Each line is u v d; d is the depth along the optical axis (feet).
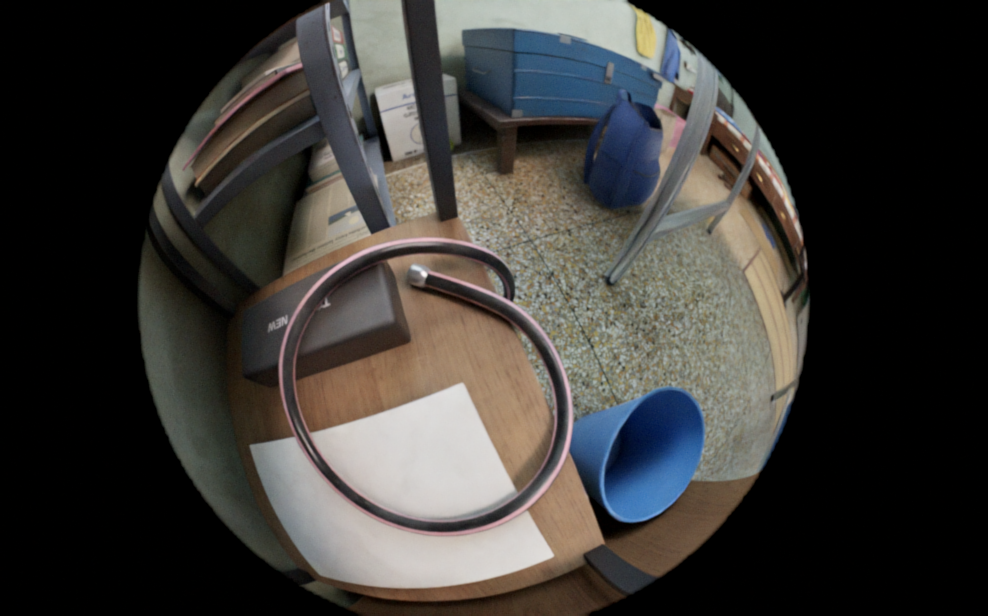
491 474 0.563
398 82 2.310
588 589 0.259
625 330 1.807
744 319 1.703
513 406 0.717
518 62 1.398
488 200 2.491
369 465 0.571
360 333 0.643
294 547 0.354
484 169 2.762
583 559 0.403
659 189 1.072
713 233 2.348
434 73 0.478
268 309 0.683
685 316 1.815
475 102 2.254
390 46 1.784
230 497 0.293
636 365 1.667
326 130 0.685
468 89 2.496
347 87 0.960
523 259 2.140
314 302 0.621
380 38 1.586
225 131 0.415
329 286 0.643
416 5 0.226
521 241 2.229
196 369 0.525
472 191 2.569
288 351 0.564
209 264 0.786
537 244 2.210
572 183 2.633
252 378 0.595
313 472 0.539
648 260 2.113
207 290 0.673
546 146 3.052
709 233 2.326
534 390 0.736
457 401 0.664
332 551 0.373
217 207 0.609
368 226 1.238
